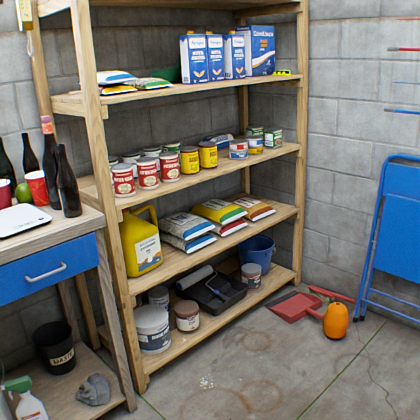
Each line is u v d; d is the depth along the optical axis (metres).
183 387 1.657
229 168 1.665
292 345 1.867
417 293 1.835
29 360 1.696
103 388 1.477
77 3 1.044
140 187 1.464
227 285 2.178
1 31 1.296
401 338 1.844
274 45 1.845
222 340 1.932
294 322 2.029
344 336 1.898
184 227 1.718
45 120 1.164
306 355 1.796
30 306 1.646
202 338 1.824
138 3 1.539
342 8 1.675
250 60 1.753
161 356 1.708
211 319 1.939
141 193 1.425
